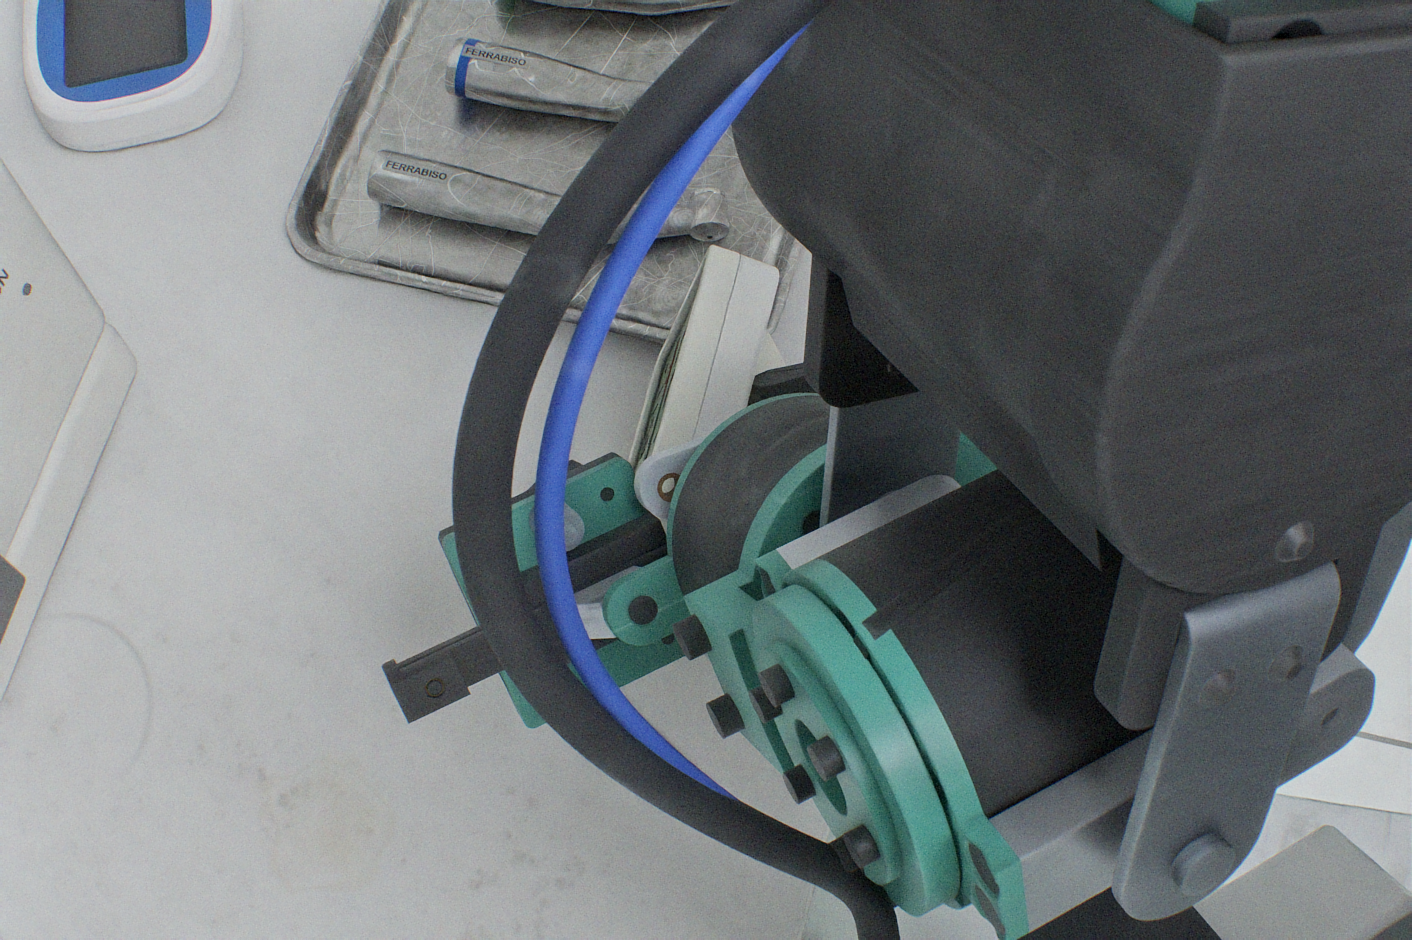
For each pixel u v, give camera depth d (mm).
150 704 478
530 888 456
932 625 228
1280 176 159
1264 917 267
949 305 195
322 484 506
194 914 454
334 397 517
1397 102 160
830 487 277
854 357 257
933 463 284
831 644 231
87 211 547
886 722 224
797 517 290
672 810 225
